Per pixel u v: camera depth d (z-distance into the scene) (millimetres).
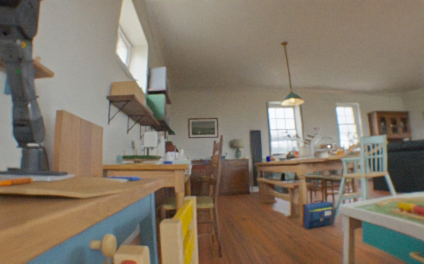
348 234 1070
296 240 1848
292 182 2901
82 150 1000
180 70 4919
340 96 6388
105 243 236
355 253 1373
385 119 5964
